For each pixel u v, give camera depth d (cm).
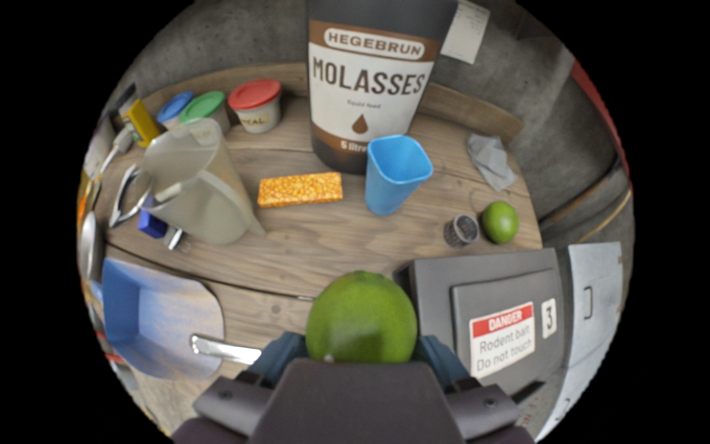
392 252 26.7
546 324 15.5
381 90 16.8
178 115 25.8
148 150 29.0
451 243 27.2
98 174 24.1
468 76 30.1
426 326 15.7
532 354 14.1
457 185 32.6
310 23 12.0
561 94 22.4
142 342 14.9
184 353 17.4
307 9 10.9
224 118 29.2
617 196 36.8
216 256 23.6
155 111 32.9
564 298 43.6
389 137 21.1
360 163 27.6
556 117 29.3
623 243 31.1
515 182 35.8
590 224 64.2
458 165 34.6
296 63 30.5
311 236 26.3
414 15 9.3
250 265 23.8
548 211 70.7
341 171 30.1
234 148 30.9
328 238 26.4
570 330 35.2
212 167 28.7
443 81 32.9
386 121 20.8
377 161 24.2
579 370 23.9
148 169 25.6
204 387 16.4
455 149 36.3
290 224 26.5
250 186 28.1
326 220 27.3
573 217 69.7
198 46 21.8
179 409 57.9
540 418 25.4
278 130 32.9
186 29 15.1
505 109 34.5
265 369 6.3
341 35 11.9
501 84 29.0
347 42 12.4
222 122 29.0
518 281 17.2
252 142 31.3
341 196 27.4
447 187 32.1
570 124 28.3
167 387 63.0
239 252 24.2
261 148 31.2
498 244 29.2
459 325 15.1
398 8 8.8
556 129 32.6
